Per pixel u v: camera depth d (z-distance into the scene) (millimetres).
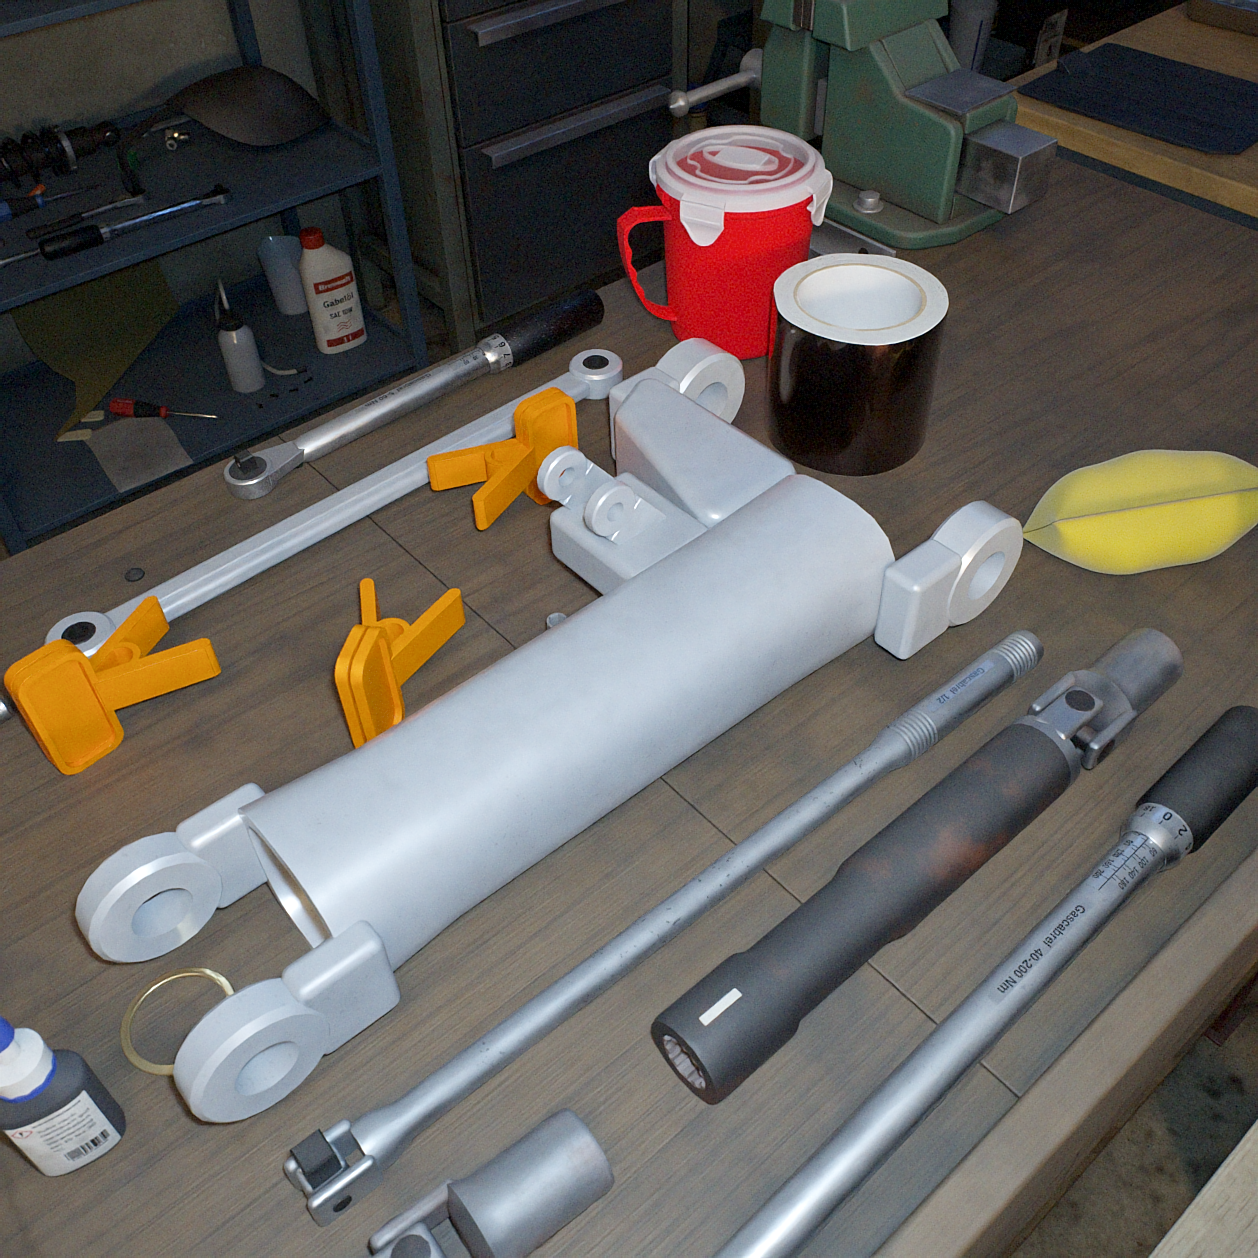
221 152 2060
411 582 731
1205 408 839
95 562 750
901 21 982
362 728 613
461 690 560
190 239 1858
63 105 2097
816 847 590
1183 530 699
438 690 668
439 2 1983
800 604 604
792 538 620
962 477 791
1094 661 639
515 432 822
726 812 606
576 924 563
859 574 622
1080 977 539
